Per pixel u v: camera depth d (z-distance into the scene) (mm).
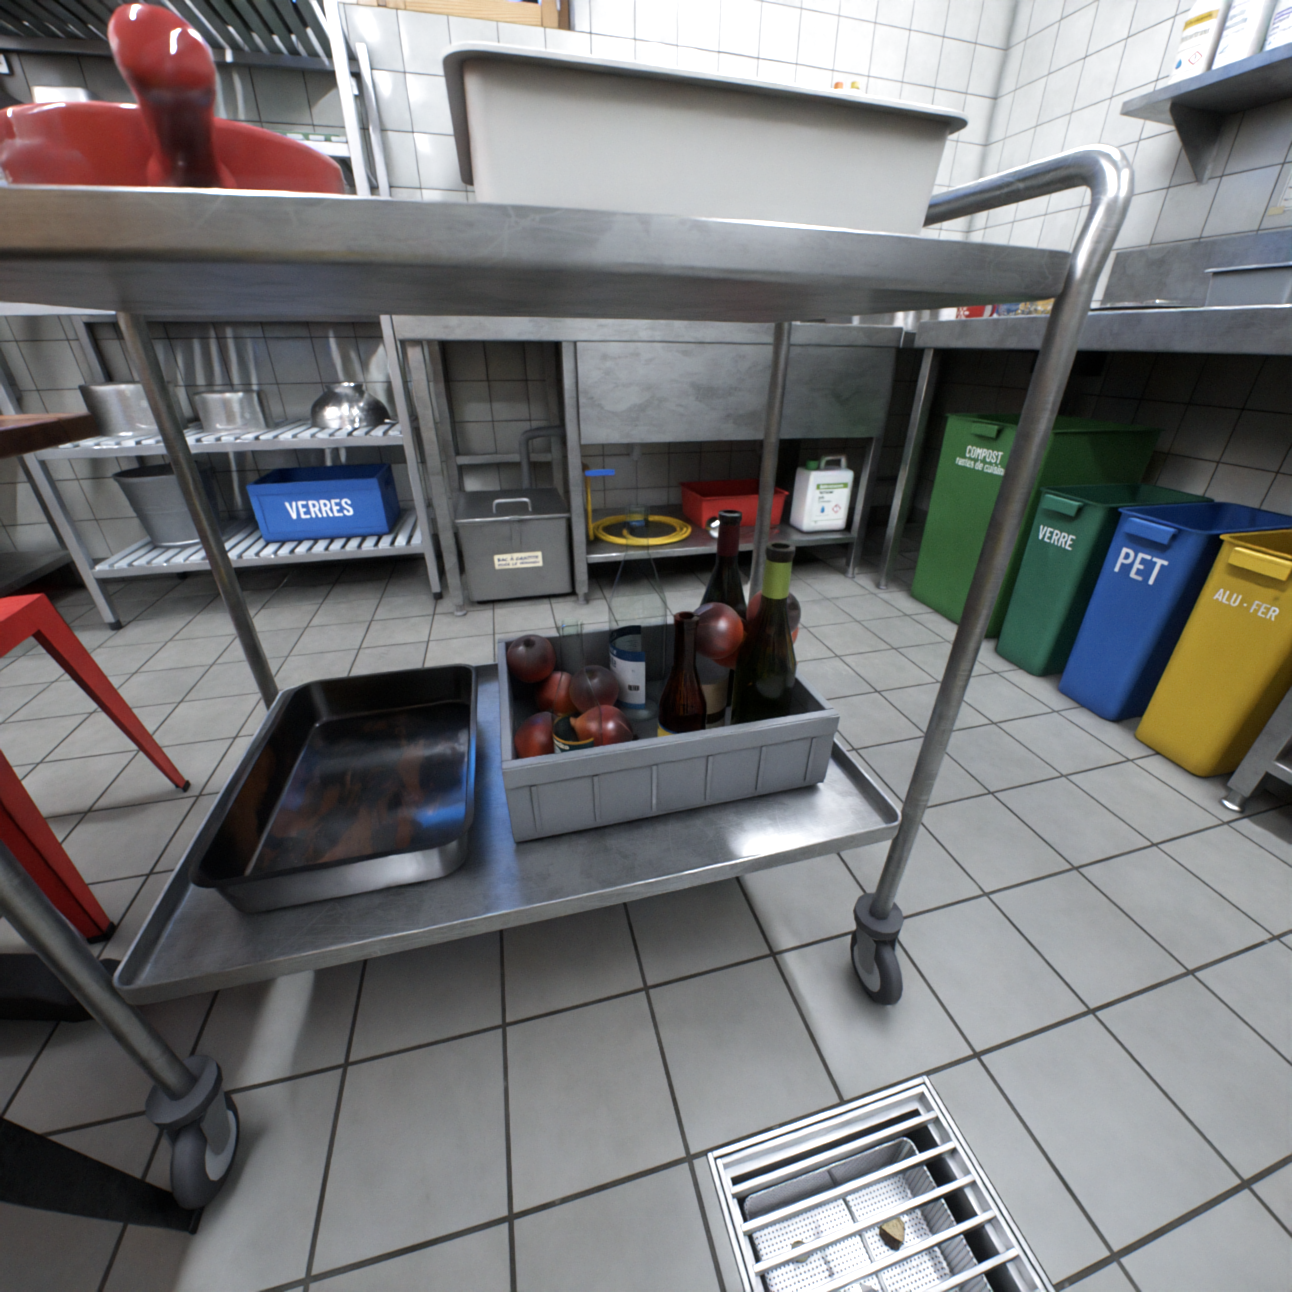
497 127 339
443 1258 534
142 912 867
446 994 767
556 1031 727
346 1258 532
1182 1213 561
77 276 298
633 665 768
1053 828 1049
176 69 234
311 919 543
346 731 810
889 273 345
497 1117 641
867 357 1778
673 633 886
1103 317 1185
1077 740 1292
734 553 754
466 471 2264
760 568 973
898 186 415
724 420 1754
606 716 718
